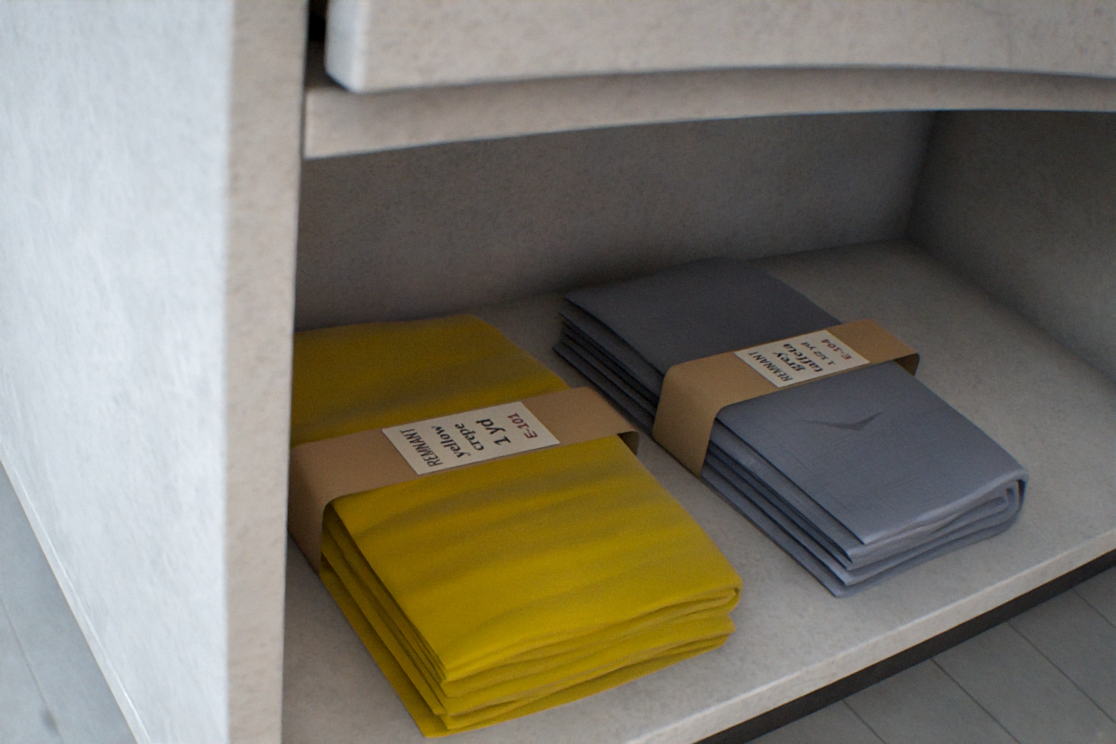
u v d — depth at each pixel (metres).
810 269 0.912
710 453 0.681
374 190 0.724
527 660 0.531
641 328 0.721
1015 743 0.715
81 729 0.671
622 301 0.747
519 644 0.520
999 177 0.882
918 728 0.721
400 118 0.299
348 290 0.758
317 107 0.287
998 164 0.878
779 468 0.637
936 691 0.747
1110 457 0.753
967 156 0.903
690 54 0.306
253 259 0.304
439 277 0.786
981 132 0.883
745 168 0.855
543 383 0.655
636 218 0.835
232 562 0.360
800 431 0.650
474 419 0.620
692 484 0.681
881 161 0.919
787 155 0.867
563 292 0.840
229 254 0.300
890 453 0.644
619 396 0.735
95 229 0.395
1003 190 0.882
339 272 0.747
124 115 0.341
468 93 0.304
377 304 0.775
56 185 0.428
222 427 0.331
